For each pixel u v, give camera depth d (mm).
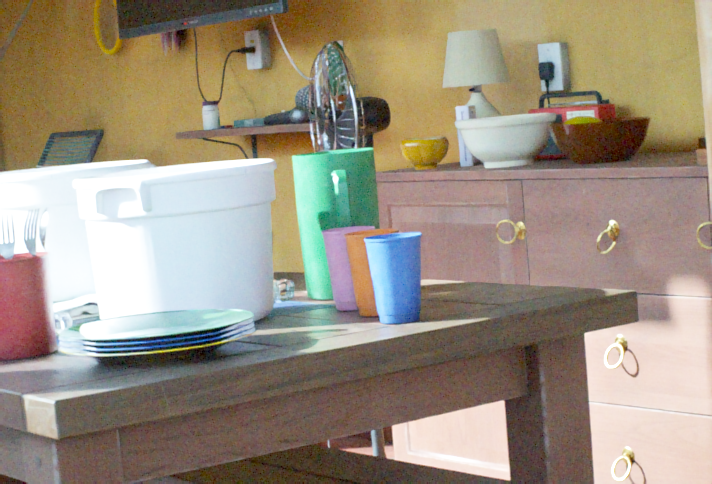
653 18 4407
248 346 2294
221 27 6022
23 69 7290
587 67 4623
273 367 2153
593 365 4089
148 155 6525
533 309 2400
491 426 4416
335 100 5325
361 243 2457
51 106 7119
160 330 2329
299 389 2176
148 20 5667
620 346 3985
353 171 2694
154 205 2427
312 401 2322
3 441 2263
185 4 5473
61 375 2173
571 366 2542
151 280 2452
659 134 4443
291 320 2515
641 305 3939
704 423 3822
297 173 2721
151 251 2445
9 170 7510
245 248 2486
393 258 2358
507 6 4845
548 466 2523
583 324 2445
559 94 4546
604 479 4102
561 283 4145
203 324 2340
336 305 2580
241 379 2127
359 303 2481
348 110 4843
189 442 2216
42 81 7160
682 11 4324
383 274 2367
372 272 2383
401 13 5224
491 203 4314
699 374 3818
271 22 5775
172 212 2427
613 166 3998
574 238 4090
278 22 5743
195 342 2179
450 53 4685
